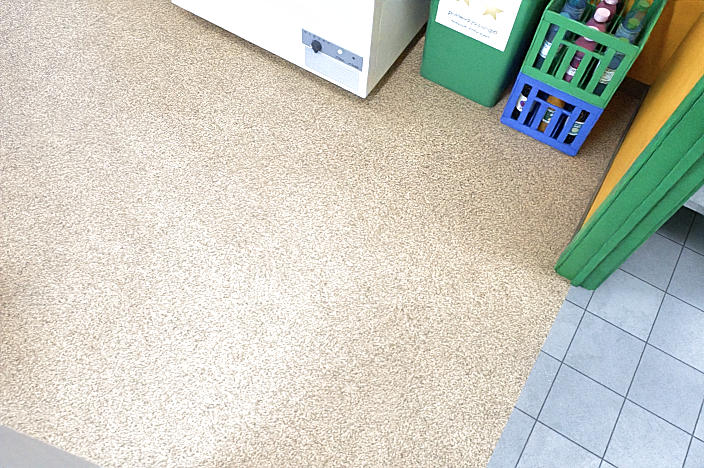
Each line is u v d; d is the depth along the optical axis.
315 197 2.055
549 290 1.921
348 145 2.167
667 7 2.003
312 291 1.887
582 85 1.977
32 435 1.651
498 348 1.821
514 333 1.846
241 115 2.215
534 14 1.924
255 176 2.087
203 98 2.246
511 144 2.198
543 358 1.811
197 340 1.797
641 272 1.965
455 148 2.179
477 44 2.059
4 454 0.564
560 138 2.133
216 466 1.630
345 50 2.024
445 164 2.143
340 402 1.725
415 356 1.799
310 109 2.241
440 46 2.159
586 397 1.759
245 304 1.858
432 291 1.903
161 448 1.647
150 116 2.196
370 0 1.799
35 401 1.694
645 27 1.968
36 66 2.289
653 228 1.569
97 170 2.074
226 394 1.723
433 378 1.769
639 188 1.481
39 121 2.165
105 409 1.691
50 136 2.135
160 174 2.076
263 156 2.130
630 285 1.940
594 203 1.954
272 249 1.953
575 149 2.135
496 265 1.956
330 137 2.182
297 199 2.049
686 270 1.975
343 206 2.042
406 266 1.942
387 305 1.874
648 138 1.584
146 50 2.351
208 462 1.634
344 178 2.098
